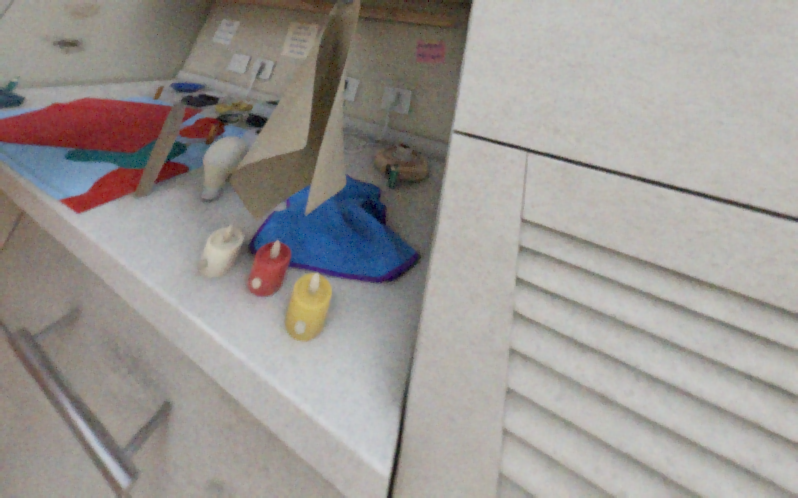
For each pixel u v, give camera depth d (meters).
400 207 0.444
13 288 0.333
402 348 0.234
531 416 0.173
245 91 0.945
